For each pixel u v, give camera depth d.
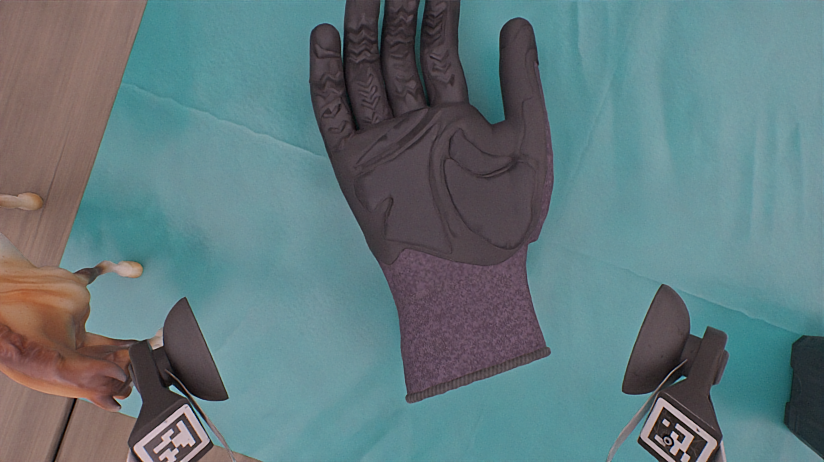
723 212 0.364
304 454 0.368
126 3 0.348
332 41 0.316
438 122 0.321
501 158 0.314
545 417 0.371
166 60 0.349
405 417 0.368
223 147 0.353
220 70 0.350
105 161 0.353
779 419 0.374
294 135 0.354
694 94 0.359
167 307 0.360
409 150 0.315
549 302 0.365
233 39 0.349
